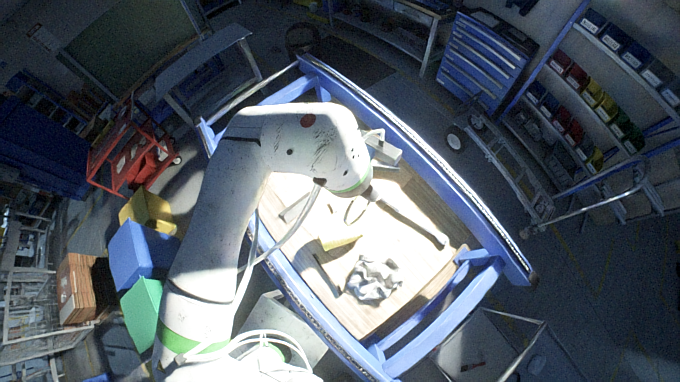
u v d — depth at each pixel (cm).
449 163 169.1
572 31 73.2
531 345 42.8
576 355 79.6
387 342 77.0
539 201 148.9
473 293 59.7
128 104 122.9
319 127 24.1
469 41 130.5
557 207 143.9
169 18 110.2
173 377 13.5
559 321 99.8
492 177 162.0
